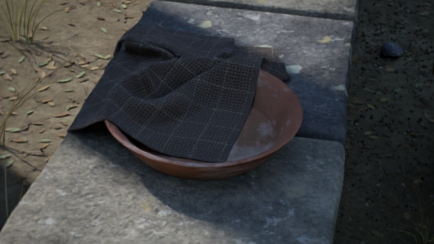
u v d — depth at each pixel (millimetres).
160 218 1076
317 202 1114
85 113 1283
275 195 1125
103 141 1228
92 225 1060
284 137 1155
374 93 2786
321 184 1150
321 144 1237
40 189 1122
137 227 1059
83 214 1078
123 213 1083
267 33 1558
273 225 1070
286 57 1477
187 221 1072
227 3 1684
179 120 1258
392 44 2980
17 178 2313
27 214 1075
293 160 1198
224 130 1239
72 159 1186
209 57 1338
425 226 2179
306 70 1437
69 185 1132
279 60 1466
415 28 3226
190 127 1244
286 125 1210
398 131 2577
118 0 3387
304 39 1541
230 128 1245
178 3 1666
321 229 1066
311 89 1380
